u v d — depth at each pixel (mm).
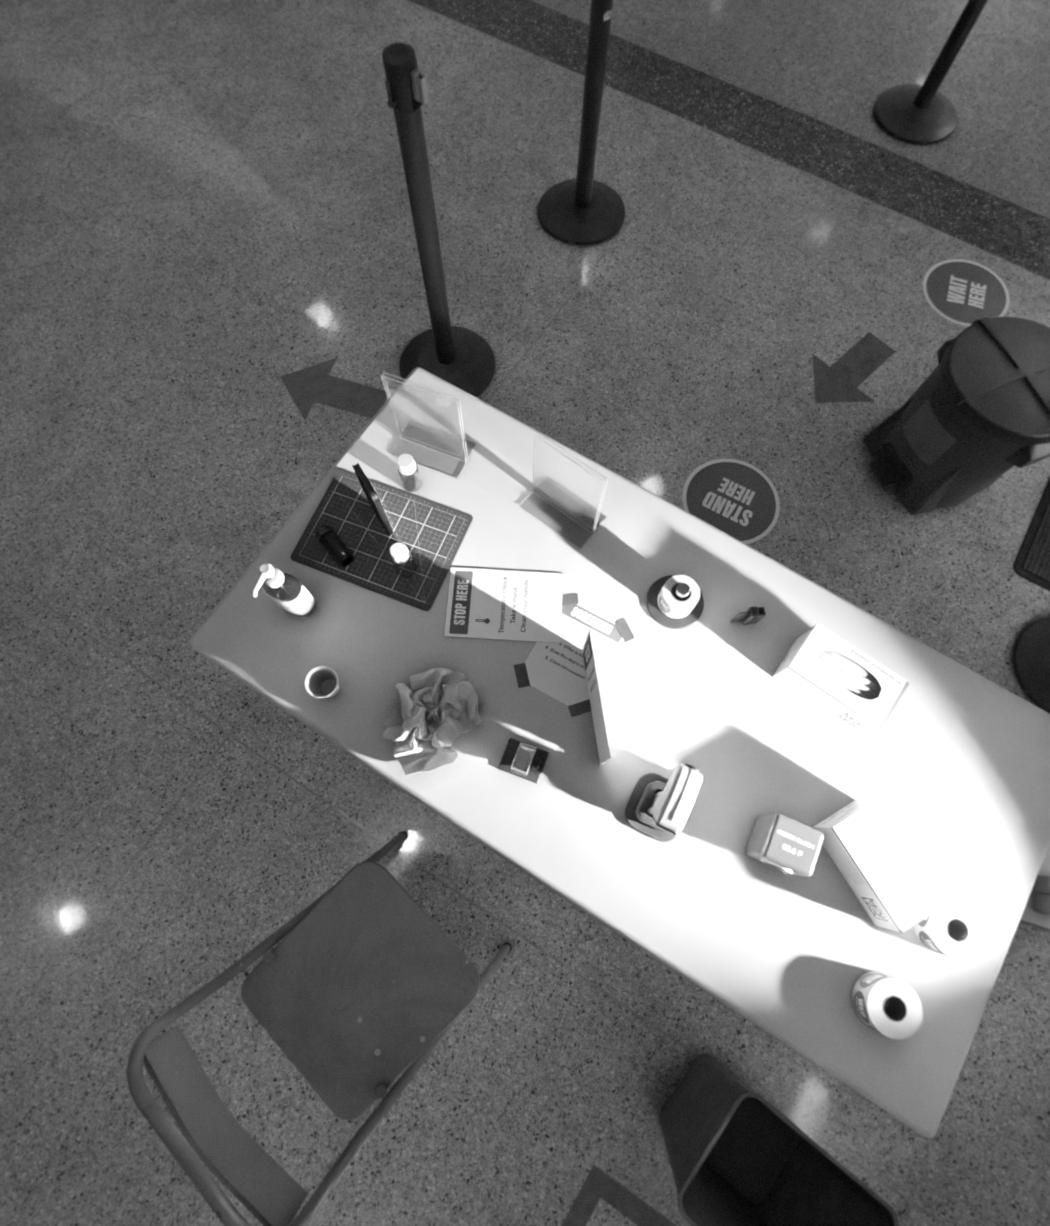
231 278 2427
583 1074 1666
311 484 2169
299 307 2385
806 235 2482
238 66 2769
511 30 2831
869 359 2312
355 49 2798
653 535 1302
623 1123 1633
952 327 2354
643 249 2461
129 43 2814
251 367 2308
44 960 1747
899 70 2753
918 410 1928
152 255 2462
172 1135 966
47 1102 1650
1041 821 1138
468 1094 1654
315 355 2321
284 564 1286
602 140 2632
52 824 1851
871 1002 1011
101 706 1952
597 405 2255
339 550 1255
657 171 2581
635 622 1249
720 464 2186
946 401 1806
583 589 1269
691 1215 1280
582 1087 1657
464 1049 1684
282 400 2266
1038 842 1128
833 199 2537
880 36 2816
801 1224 1443
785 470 2180
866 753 1174
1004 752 1174
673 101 2699
